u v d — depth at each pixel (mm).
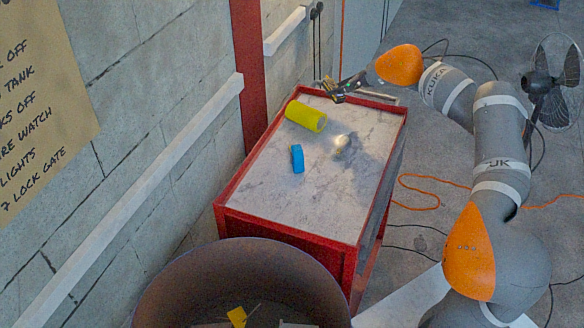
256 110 1733
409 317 1232
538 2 4792
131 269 1206
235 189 1448
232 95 1459
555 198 2542
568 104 3279
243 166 1496
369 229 1327
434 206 2557
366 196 1408
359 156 1547
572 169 2739
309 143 1604
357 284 2043
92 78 900
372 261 2134
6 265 789
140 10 983
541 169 2750
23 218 809
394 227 2455
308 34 2106
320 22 2229
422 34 4137
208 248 1329
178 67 1187
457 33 4155
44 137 810
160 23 1064
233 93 1462
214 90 1402
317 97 1814
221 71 1413
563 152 2865
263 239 1331
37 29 730
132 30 976
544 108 1794
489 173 1001
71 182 915
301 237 1299
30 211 823
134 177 1126
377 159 1533
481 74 3603
